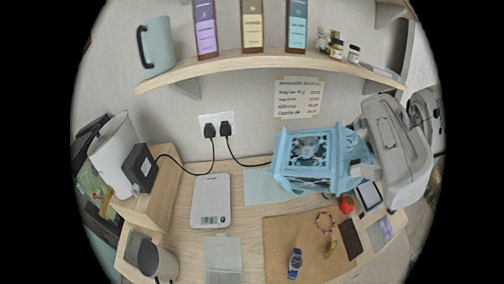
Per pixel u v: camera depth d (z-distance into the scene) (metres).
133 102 0.367
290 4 0.190
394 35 0.292
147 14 0.221
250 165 0.534
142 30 0.132
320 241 0.309
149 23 0.145
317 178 0.193
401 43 0.303
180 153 0.543
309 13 0.303
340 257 0.259
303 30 0.218
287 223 0.364
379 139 0.125
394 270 0.418
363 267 0.213
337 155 0.178
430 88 0.055
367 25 0.300
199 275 0.249
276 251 0.306
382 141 0.119
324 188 0.221
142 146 0.269
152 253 0.225
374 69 0.237
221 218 0.364
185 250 0.294
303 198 0.426
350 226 0.316
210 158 0.579
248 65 0.220
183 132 0.486
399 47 0.319
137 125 0.426
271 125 0.521
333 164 0.178
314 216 0.370
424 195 0.722
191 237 0.327
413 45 0.182
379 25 0.265
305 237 0.326
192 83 0.336
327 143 0.201
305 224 0.355
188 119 0.459
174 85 0.238
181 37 0.301
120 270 0.153
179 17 0.265
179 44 0.311
